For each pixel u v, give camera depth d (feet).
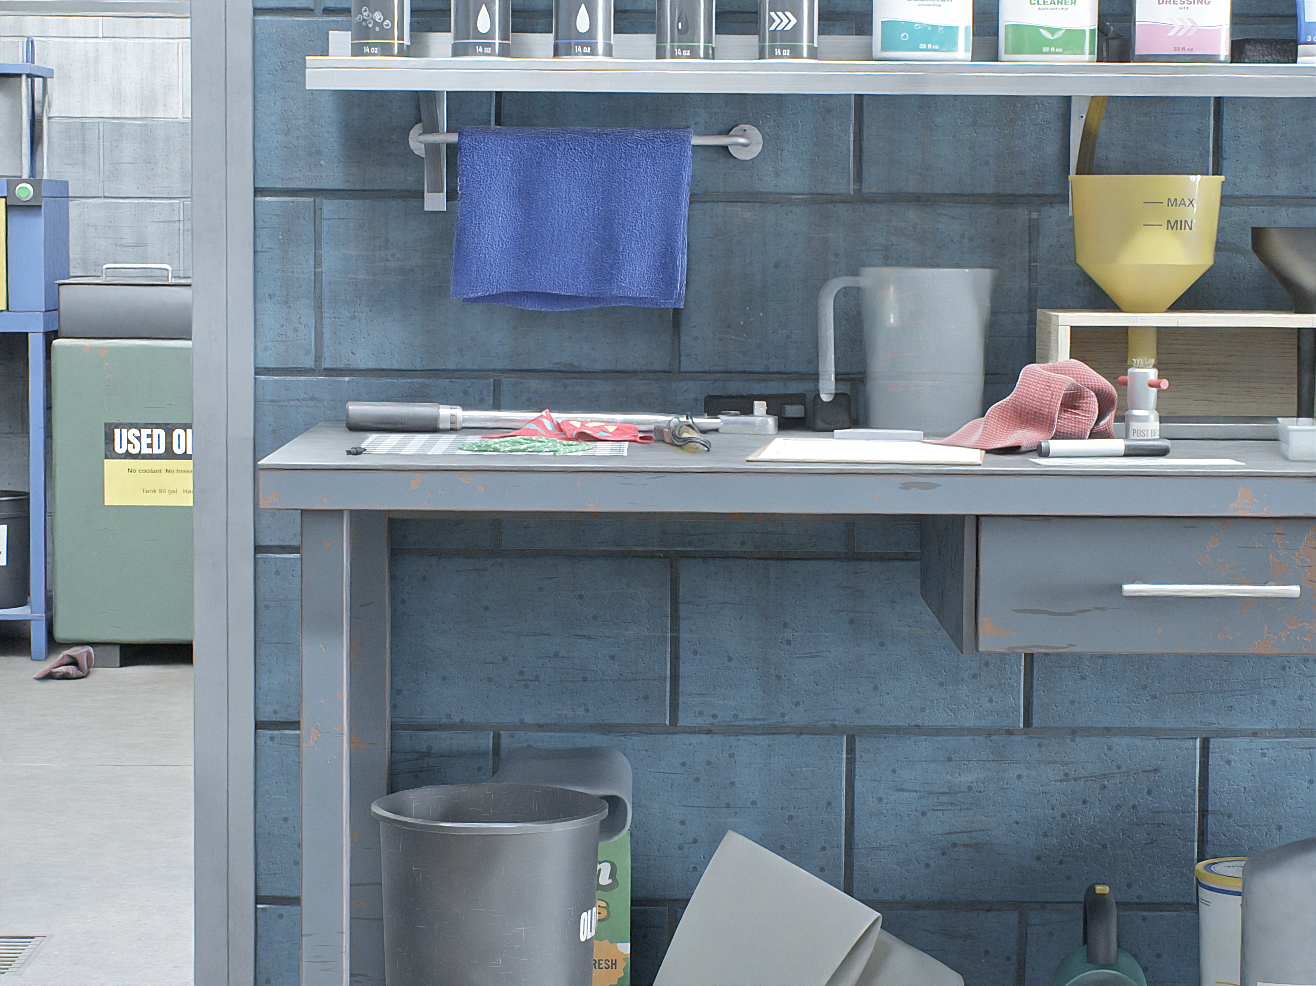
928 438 11.764
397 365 12.438
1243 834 12.596
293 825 12.584
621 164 12.015
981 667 12.540
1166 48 11.679
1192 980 12.642
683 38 11.738
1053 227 12.401
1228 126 12.372
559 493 10.433
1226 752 12.570
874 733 12.574
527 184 12.031
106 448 26.398
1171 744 12.567
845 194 12.397
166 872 18.480
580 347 12.434
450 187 12.382
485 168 12.002
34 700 24.842
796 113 12.364
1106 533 10.577
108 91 27.992
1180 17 11.665
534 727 12.569
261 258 12.404
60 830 19.698
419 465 10.422
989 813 12.586
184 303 26.371
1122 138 12.375
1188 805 12.586
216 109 12.316
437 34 12.315
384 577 12.292
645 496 10.435
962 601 10.642
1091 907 11.722
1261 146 12.379
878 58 11.625
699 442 10.862
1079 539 10.578
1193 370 12.301
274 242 12.399
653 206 12.032
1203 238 11.797
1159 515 10.446
